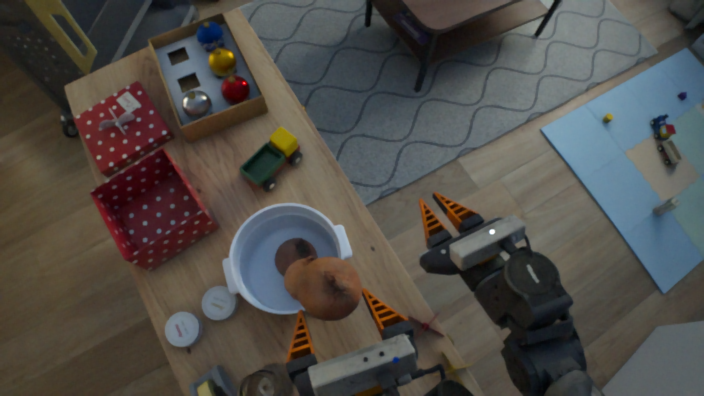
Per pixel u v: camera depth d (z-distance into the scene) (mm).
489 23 1820
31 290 1536
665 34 2082
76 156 1735
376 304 455
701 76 1983
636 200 1725
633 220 1693
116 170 790
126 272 1574
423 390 680
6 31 1118
